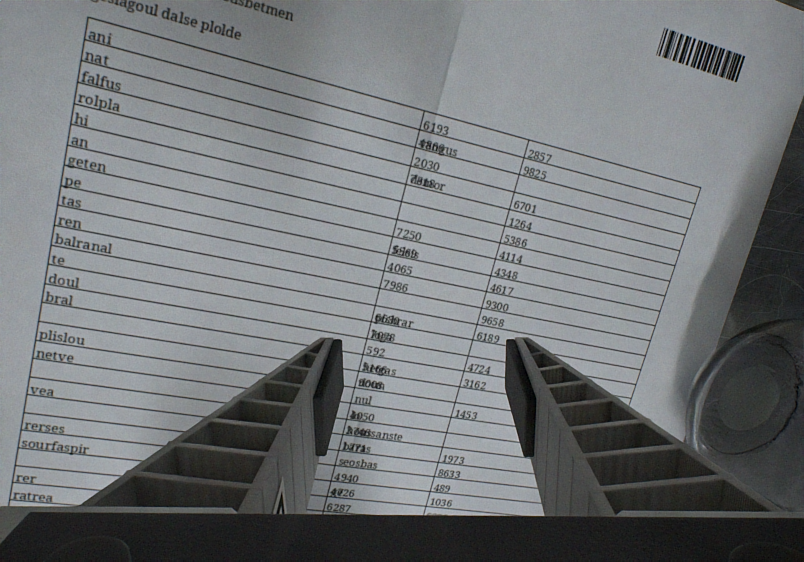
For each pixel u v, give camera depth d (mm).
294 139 225
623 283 269
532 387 134
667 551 52
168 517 57
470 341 258
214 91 216
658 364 282
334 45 221
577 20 239
